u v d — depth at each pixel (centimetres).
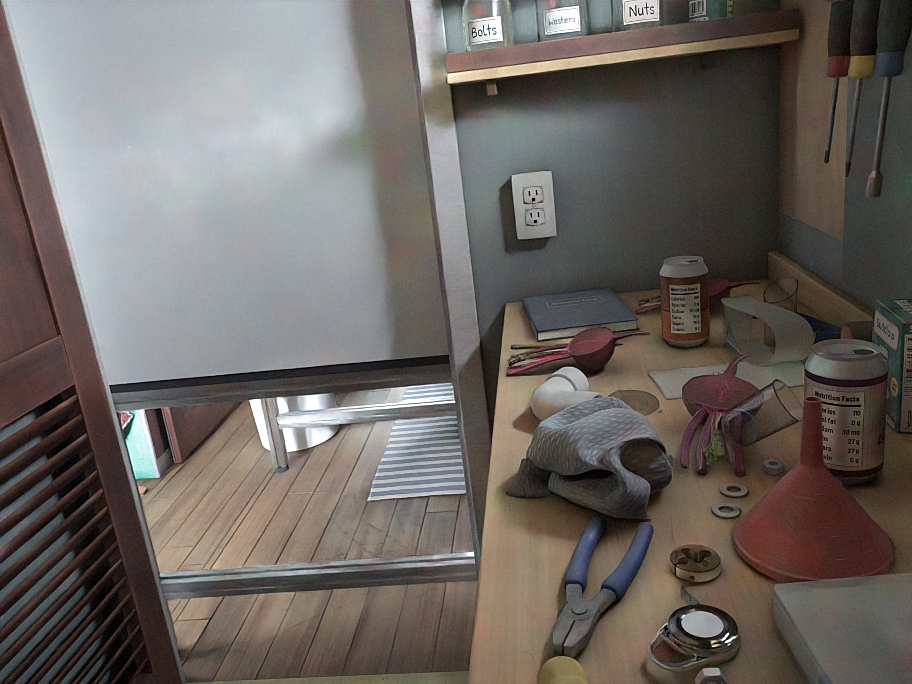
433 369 168.4
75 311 150.9
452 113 137.1
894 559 59.3
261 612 211.2
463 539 234.5
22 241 139.0
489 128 138.6
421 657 186.4
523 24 133.1
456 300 147.1
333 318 164.8
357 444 311.8
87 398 152.5
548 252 144.3
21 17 150.9
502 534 69.0
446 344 164.9
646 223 141.3
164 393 174.3
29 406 136.4
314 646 194.9
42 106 155.7
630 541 65.6
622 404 77.8
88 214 161.6
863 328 90.3
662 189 139.3
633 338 117.8
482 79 123.9
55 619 158.0
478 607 59.5
